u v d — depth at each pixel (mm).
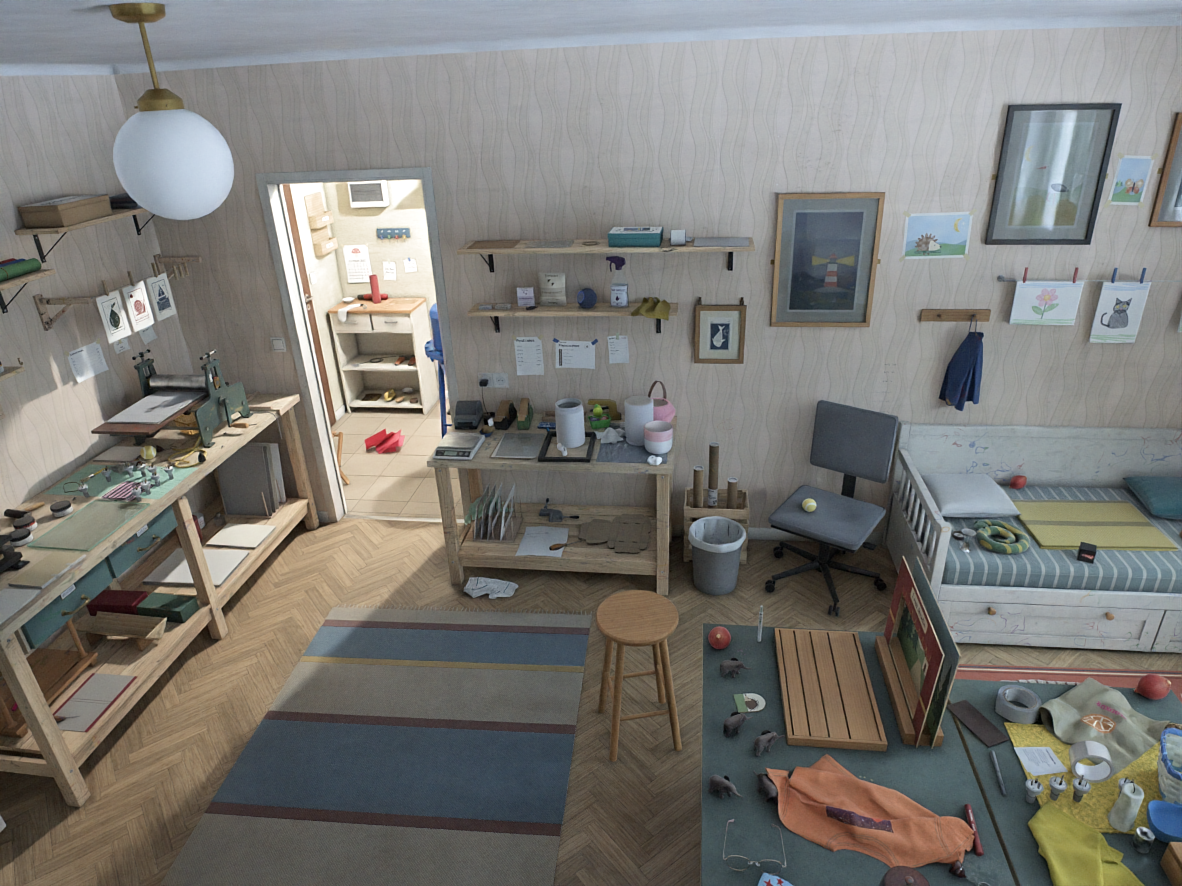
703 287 3767
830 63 3266
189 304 4188
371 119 3628
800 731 2050
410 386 6462
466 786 2866
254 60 3575
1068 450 3823
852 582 3934
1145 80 3128
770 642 2421
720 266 3711
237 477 4283
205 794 2875
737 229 3624
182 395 3733
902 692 2148
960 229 3484
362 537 4518
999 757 1974
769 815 1850
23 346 3240
